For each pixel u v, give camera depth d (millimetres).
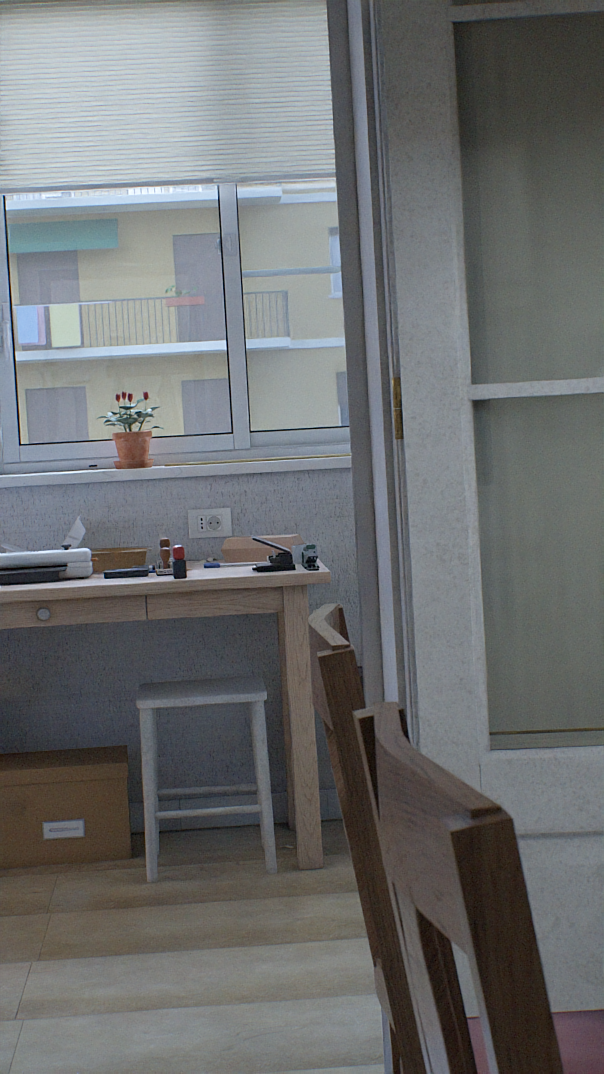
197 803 5321
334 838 5103
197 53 5321
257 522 5299
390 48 2740
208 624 5307
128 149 5323
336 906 4395
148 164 5327
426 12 2733
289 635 4733
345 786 1672
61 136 5322
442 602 2784
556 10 2724
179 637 5304
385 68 2743
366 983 3787
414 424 2771
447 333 2759
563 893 2800
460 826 952
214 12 5316
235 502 5292
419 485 2776
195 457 5459
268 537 5091
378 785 1202
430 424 2769
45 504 5263
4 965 4061
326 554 5315
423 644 2790
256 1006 3679
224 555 5117
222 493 5289
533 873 2802
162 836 5247
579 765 2783
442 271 2754
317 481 5302
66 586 4650
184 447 5459
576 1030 2005
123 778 4981
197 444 5461
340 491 5307
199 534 5283
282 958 3996
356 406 3108
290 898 4491
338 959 3965
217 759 5329
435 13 2732
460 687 2790
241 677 5012
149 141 5333
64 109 5309
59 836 4974
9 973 3998
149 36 5314
